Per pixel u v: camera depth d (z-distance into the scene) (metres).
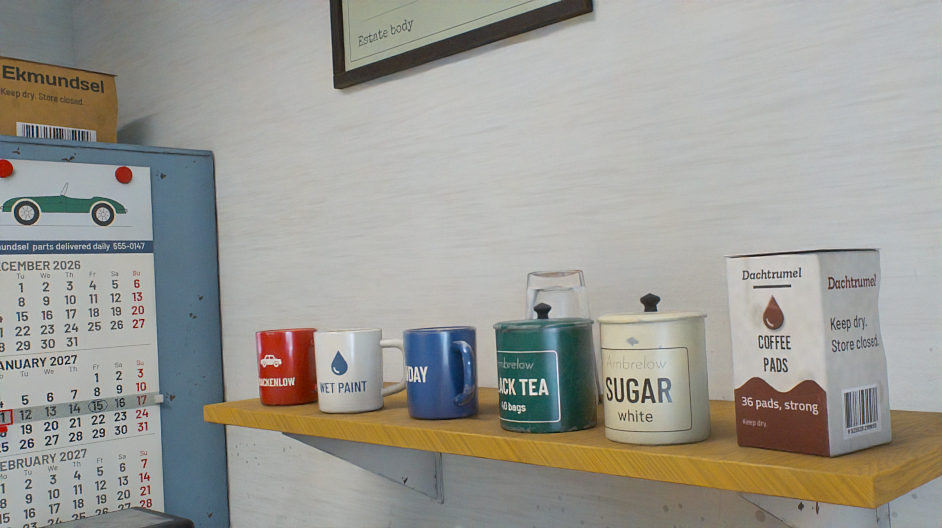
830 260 0.678
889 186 0.883
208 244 1.742
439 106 1.322
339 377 1.049
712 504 1.023
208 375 1.728
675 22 1.046
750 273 0.715
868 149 0.896
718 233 1.012
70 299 1.554
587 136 1.136
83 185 1.580
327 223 1.516
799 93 0.944
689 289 1.039
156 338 1.656
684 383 0.753
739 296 0.724
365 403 1.054
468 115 1.281
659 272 1.066
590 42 1.131
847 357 0.680
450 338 0.961
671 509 1.060
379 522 1.434
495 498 1.257
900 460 0.647
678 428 0.750
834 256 0.681
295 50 1.572
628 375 0.761
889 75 0.881
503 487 1.247
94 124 1.791
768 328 0.702
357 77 1.425
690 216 1.036
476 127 1.271
